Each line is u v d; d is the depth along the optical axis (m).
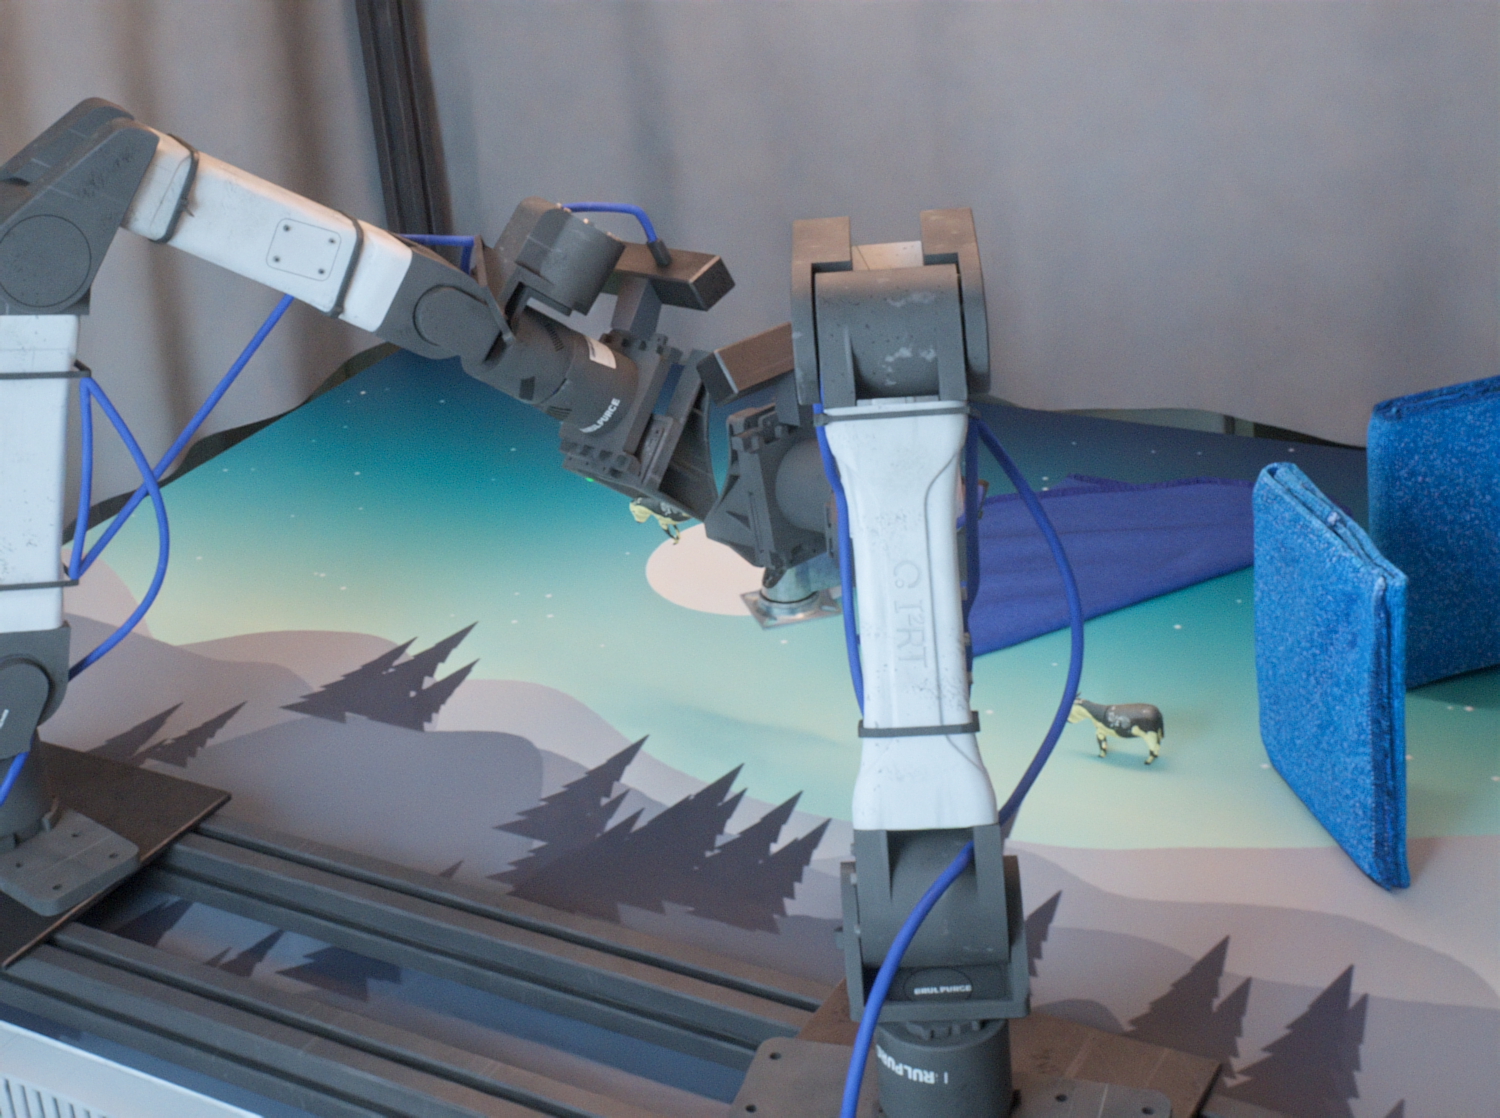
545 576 1.837
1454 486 1.495
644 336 1.568
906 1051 1.081
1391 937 1.297
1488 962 1.268
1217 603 1.676
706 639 1.710
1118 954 1.310
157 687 1.734
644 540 1.878
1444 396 1.483
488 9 2.223
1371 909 1.323
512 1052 1.288
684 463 1.567
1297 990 1.264
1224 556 1.722
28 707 1.408
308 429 2.181
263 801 1.565
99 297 2.040
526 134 2.251
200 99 2.121
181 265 2.138
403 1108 1.211
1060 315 2.005
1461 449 1.489
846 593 1.283
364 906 1.371
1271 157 1.871
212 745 1.644
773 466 1.469
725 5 2.100
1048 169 1.966
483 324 1.469
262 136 2.168
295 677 1.725
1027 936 1.335
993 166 1.996
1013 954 1.079
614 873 1.440
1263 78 1.852
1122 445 1.948
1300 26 1.818
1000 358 2.055
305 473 2.083
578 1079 1.260
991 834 1.075
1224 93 1.882
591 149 2.231
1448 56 1.778
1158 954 1.306
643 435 1.556
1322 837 1.393
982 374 1.106
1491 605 1.528
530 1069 1.272
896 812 1.085
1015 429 2.002
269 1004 1.286
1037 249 1.992
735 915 1.385
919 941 1.079
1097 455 1.935
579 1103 1.179
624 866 1.446
